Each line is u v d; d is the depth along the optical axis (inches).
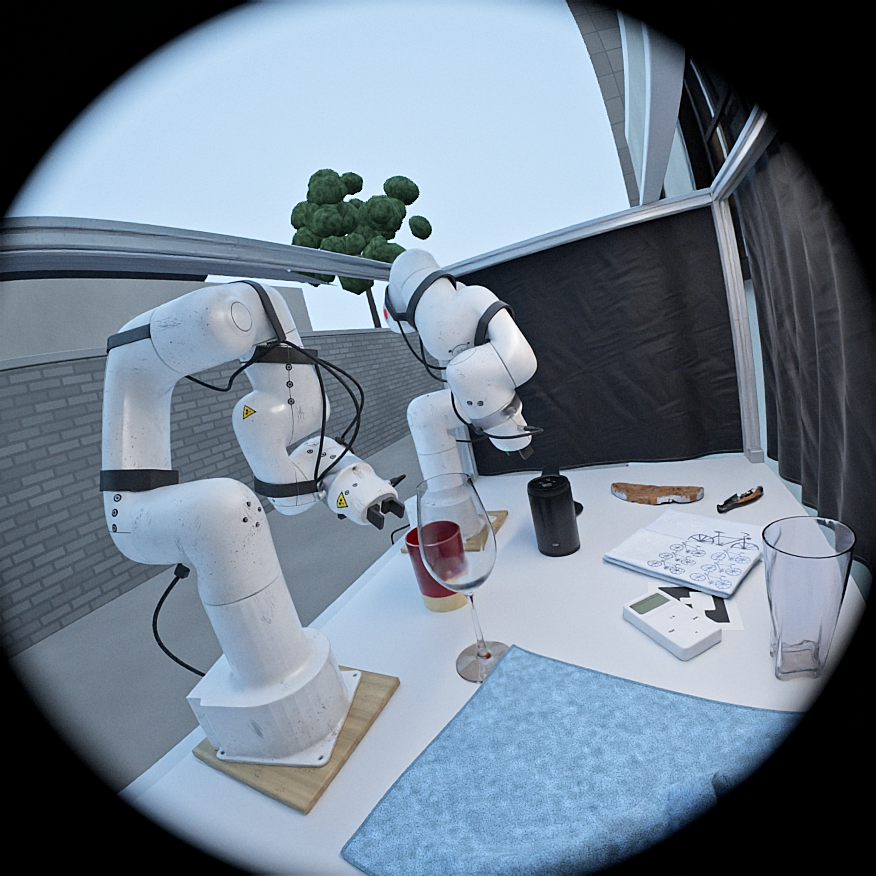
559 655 17.56
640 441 37.91
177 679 67.66
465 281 41.45
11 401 90.36
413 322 24.80
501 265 39.21
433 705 16.43
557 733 13.55
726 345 32.73
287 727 14.21
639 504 30.08
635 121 97.50
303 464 21.07
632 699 14.06
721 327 32.57
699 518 24.82
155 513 14.17
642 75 69.51
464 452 44.67
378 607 24.87
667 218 32.24
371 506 19.77
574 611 20.25
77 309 151.99
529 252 36.47
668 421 35.96
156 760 49.02
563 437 41.02
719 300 32.05
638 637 17.29
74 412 104.79
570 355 39.07
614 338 36.67
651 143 19.38
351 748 14.72
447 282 24.33
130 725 56.67
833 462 19.08
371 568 30.48
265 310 17.88
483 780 12.43
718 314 32.41
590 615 19.63
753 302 43.93
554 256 37.21
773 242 22.55
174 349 15.42
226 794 13.48
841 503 17.72
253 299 17.31
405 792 12.55
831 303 16.84
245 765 14.41
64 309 147.27
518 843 10.02
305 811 12.29
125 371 15.99
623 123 161.02
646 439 37.45
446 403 30.00
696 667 14.72
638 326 35.13
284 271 284.95
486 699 15.92
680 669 14.88
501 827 10.67
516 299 39.45
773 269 23.82
